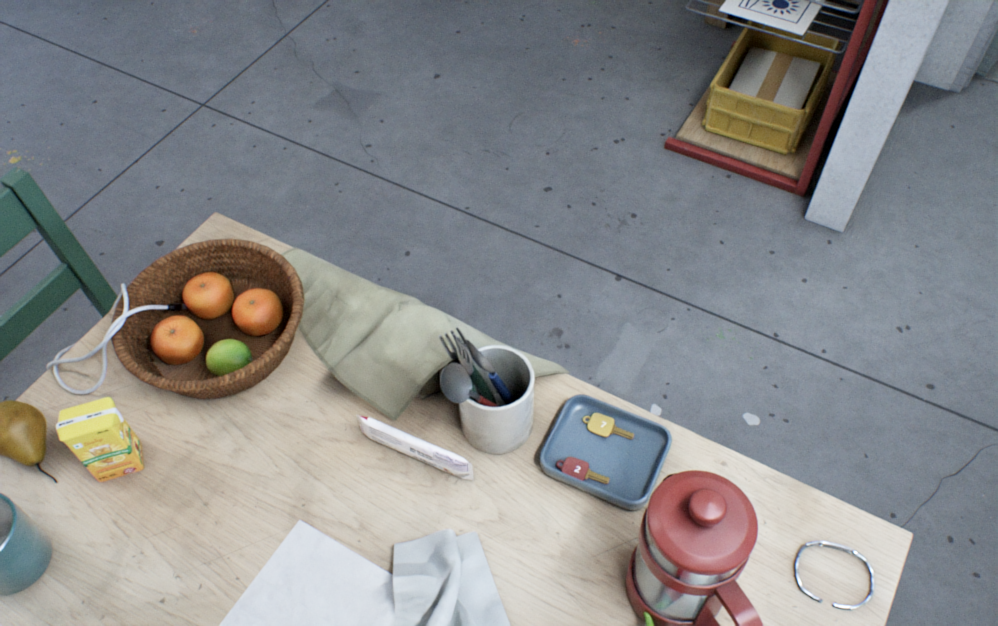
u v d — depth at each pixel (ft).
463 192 7.521
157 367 3.495
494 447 3.208
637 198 7.406
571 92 8.302
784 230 7.125
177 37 9.068
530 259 7.025
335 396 3.444
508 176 7.624
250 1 9.431
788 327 6.524
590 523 3.081
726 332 6.515
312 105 8.313
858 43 6.107
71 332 6.724
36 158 7.978
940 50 7.904
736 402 6.140
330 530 3.098
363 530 3.094
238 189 7.638
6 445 3.187
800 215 7.222
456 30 8.978
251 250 3.645
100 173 7.825
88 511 3.175
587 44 8.757
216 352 3.380
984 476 5.730
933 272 6.802
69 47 9.023
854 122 6.288
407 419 3.368
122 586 2.997
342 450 3.294
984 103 8.004
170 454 3.309
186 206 7.530
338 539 3.076
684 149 7.659
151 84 8.596
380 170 7.726
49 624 2.925
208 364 3.396
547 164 7.701
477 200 7.456
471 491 3.173
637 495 3.123
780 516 3.073
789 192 7.389
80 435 2.987
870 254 6.936
